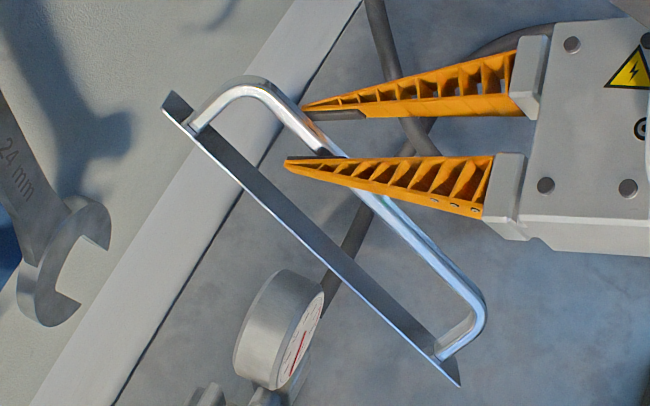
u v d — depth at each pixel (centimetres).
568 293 62.7
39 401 47.8
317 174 35.8
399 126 69.9
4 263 34.5
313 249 38.1
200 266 63.6
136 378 59.2
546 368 59.8
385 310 40.0
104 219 34.2
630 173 25.8
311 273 63.4
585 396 58.8
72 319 42.9
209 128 37.8
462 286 39.3
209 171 59.6
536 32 73.7
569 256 64.2
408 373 59.7
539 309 62.1
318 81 72.0
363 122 70.0
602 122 27.0
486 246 64.6
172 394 58.7
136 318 57.4
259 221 65.5
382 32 56.1
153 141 43.9
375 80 72.2
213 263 63.7
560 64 28.8
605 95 27.3
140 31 37.8
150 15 38.0
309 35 68.1
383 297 40.9
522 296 62.6
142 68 39.4
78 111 35.6
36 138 33.3
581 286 63.0
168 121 44.6
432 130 69.7
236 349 46.3
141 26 37.7
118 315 54.3
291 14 62.2
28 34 29.9
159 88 42.0
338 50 73.7
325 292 57.8
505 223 28.8
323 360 60.1
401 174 33.0
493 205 29.2
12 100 30.6
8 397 39.2
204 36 44.4
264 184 38.5
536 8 76.6
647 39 26.8
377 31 56.1
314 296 47.2
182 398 58.6
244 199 66.4
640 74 26.7
